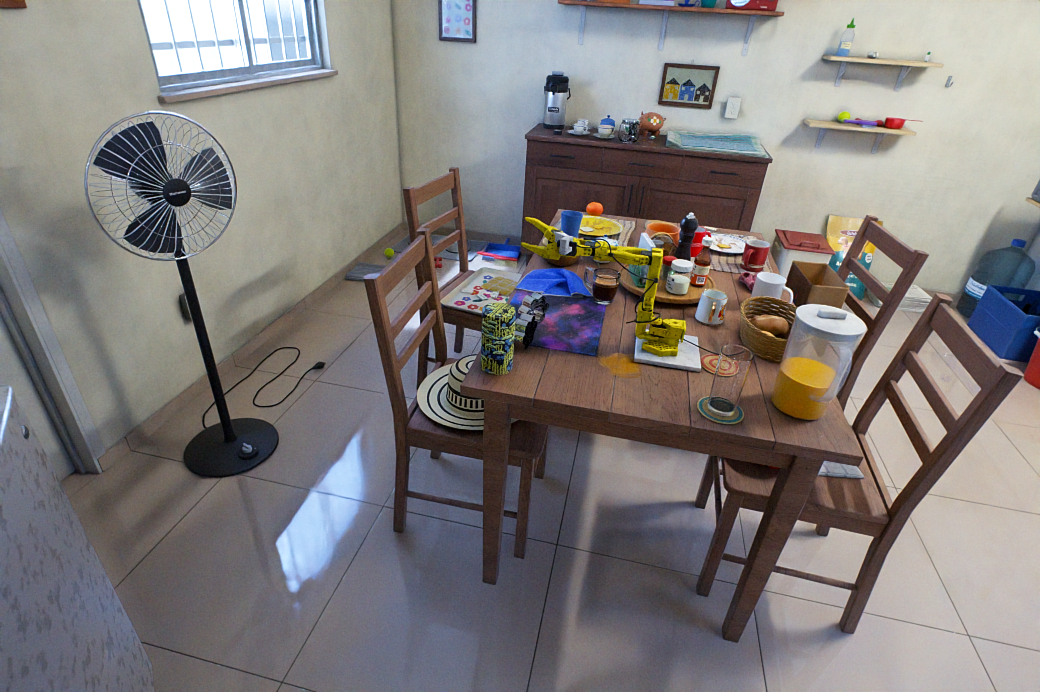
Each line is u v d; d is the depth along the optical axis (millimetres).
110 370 1953
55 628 889
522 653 1501
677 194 3287
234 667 1431
